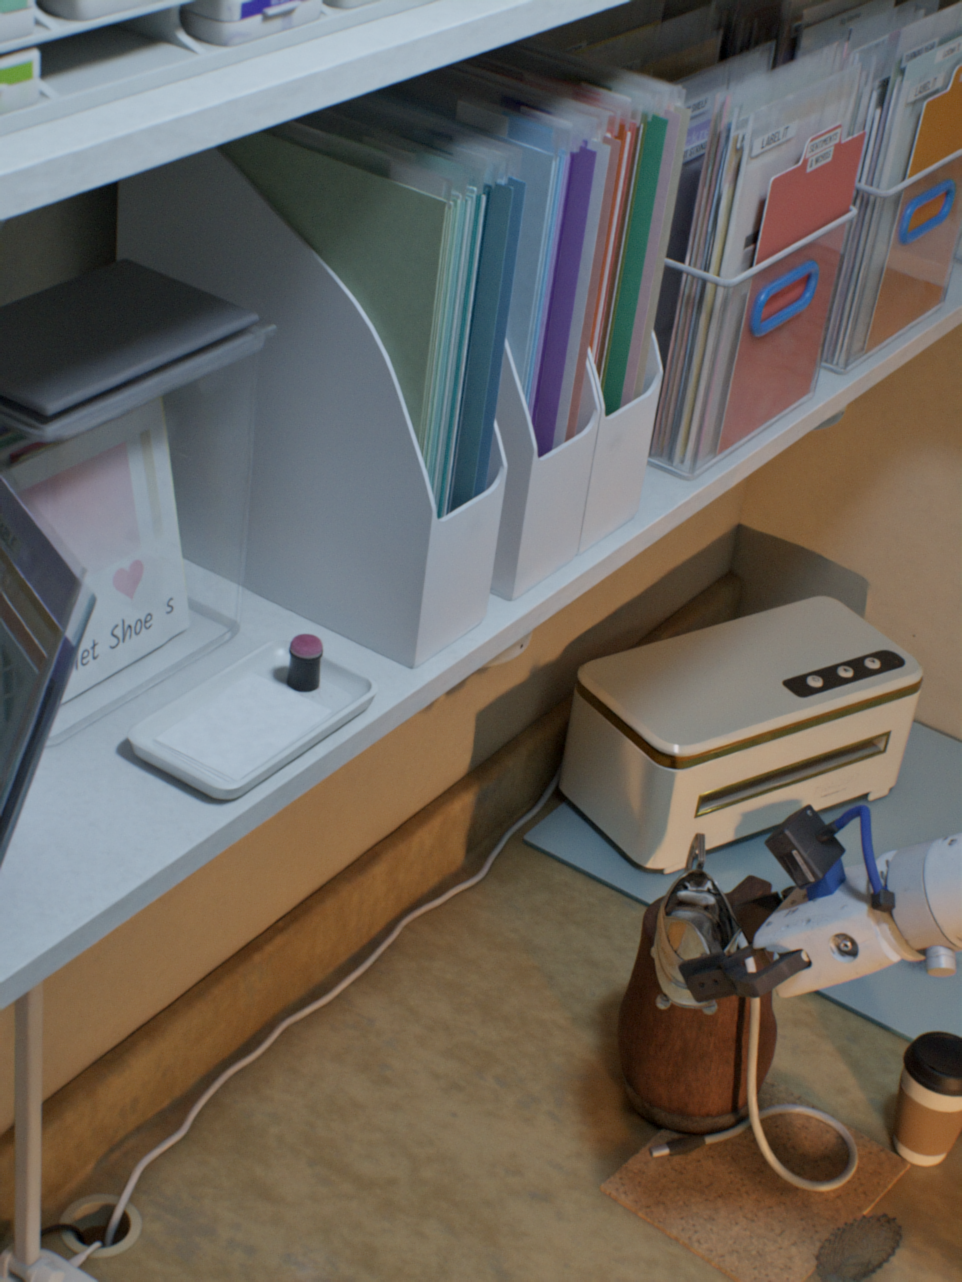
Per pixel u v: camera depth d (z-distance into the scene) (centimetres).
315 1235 166.4
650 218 129.6
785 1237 171.3
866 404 223.7
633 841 206.2
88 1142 167.2
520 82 125.9
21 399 105.1
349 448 121.9
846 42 156.8
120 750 116.3
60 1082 164.4
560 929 200.0
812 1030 192.6
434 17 101.2
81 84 85.9
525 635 135.6
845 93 151.0
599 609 215.4
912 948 146.1
